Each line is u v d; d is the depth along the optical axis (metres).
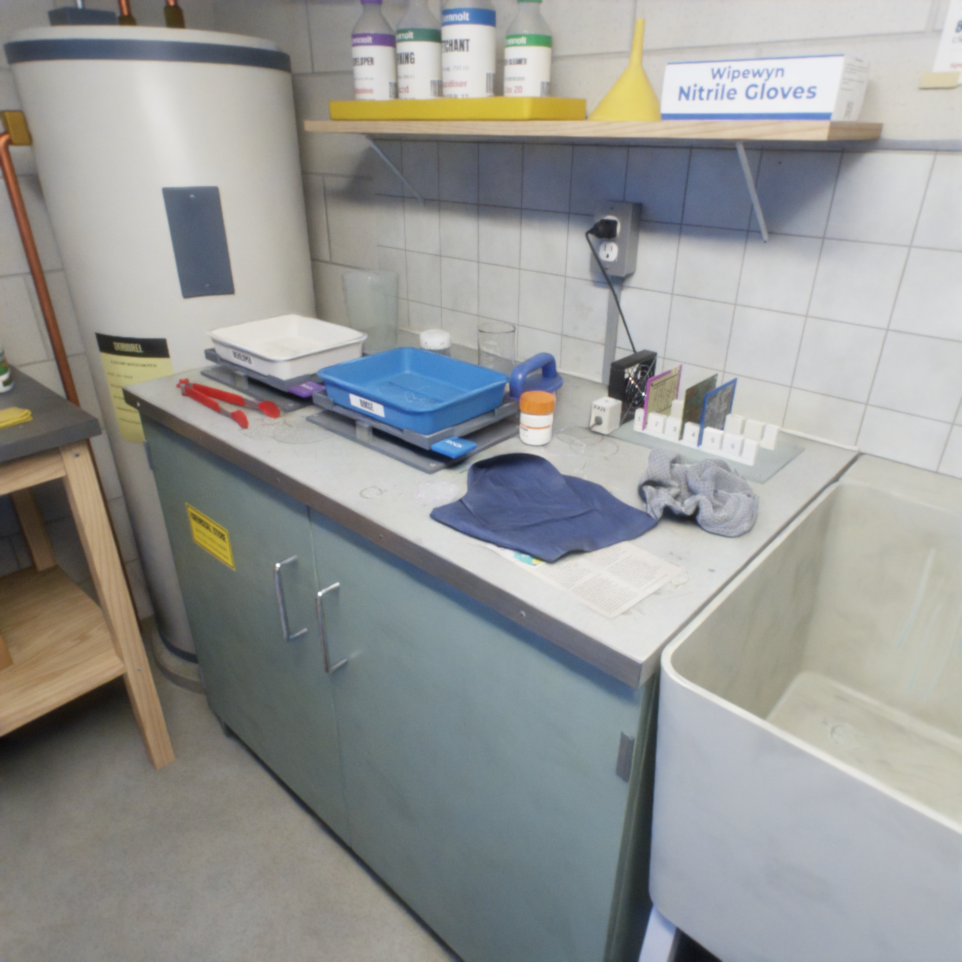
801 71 0.787
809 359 1.027
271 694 1.324
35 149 1.321
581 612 0.682
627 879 0.814
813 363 1.025
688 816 0.658
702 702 0.587
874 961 0.571
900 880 0.521
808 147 0.935
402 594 0.884
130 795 1.541
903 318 0.927
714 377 1.042
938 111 0.835
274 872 1.384
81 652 1.486
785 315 1.029
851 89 0.805
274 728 1.377
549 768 0.796
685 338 1.148
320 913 1.312
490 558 0.766
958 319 0.887
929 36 0.818
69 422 1.212
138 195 1.279
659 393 1.056
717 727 0.587
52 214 1.374
